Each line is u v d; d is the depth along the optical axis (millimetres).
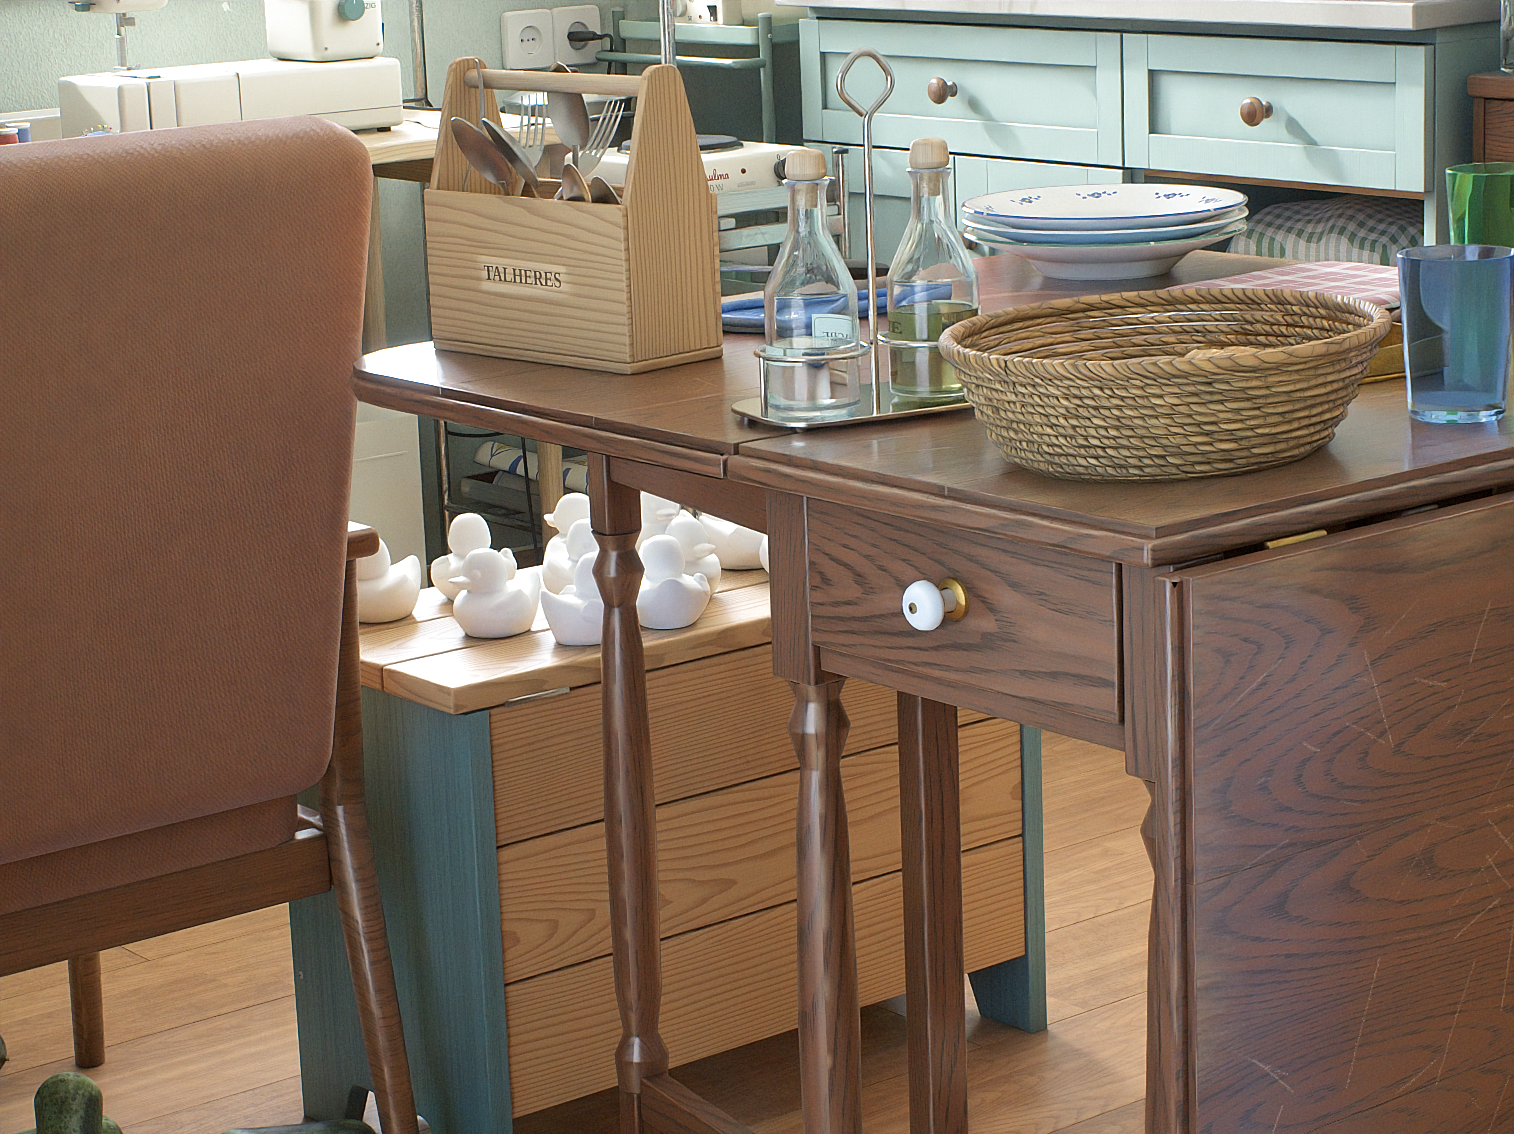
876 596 2005
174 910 2659
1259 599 1812
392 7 4665
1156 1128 1897
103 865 2609
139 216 2353
